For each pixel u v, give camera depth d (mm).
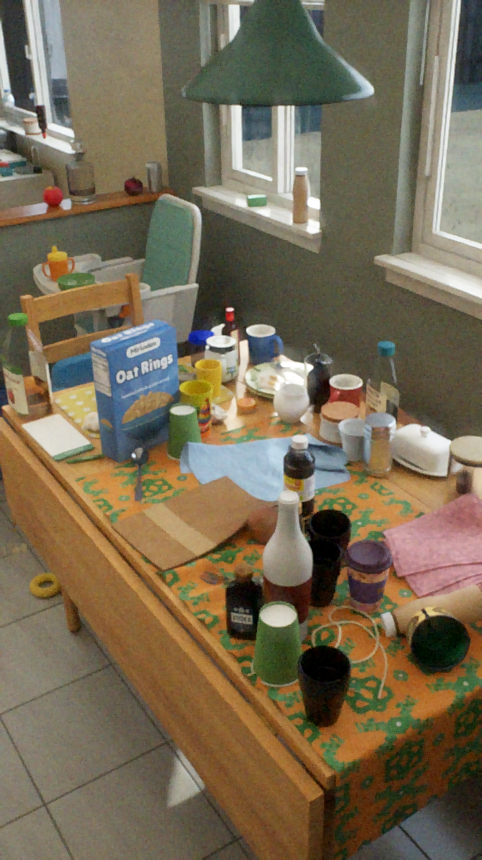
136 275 2700
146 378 1950
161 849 1932
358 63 2467
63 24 4105
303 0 2615
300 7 1430
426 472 1892
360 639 1452
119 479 1916
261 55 1404
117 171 4049
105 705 2311
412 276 2451
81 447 2031
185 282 3059
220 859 1908
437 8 2259
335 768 1220
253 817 1419
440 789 1410
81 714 2284
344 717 1304
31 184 4660
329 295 2898
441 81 2324
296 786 1235
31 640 2538
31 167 4691
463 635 1376
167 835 1963
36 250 3382
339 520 1596
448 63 2291
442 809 2010
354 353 2869
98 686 2372
